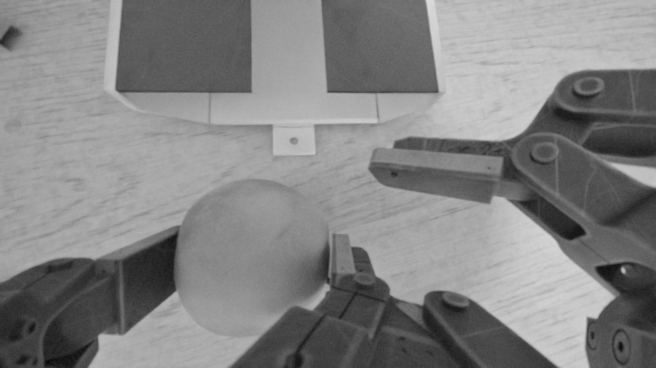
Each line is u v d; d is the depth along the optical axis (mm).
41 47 134
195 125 136
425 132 152
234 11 106
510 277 143
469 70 163
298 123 137
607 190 50
